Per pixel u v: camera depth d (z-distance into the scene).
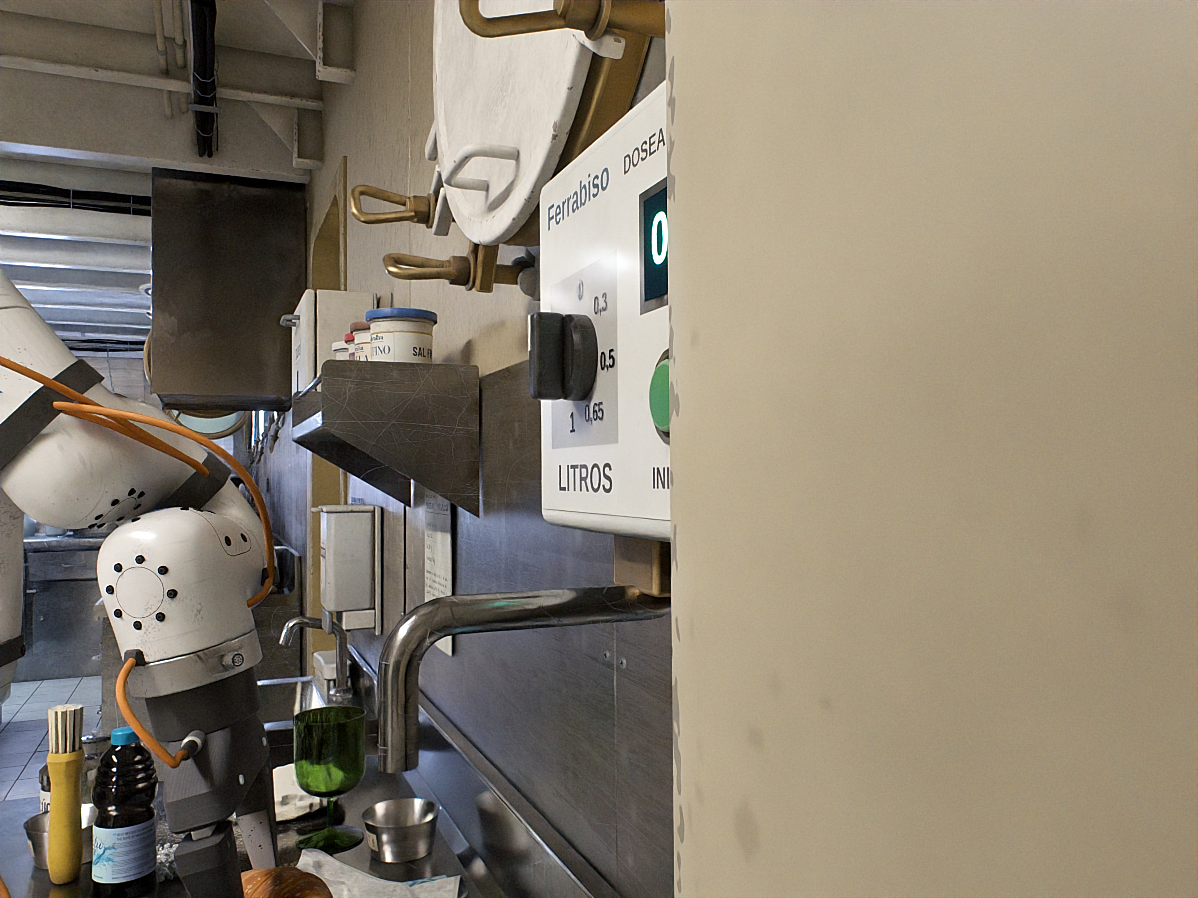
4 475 0.543
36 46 2.301
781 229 0.099
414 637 0.402
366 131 1.828
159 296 2.797
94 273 5.039
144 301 5.673
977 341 0.073
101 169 3.436
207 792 0.516
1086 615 0.064
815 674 0.093
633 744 0.657
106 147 2.636
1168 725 0.059
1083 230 0.065
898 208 0.082
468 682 1.078
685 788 0.123
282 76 2.528
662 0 0.565
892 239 0.083
